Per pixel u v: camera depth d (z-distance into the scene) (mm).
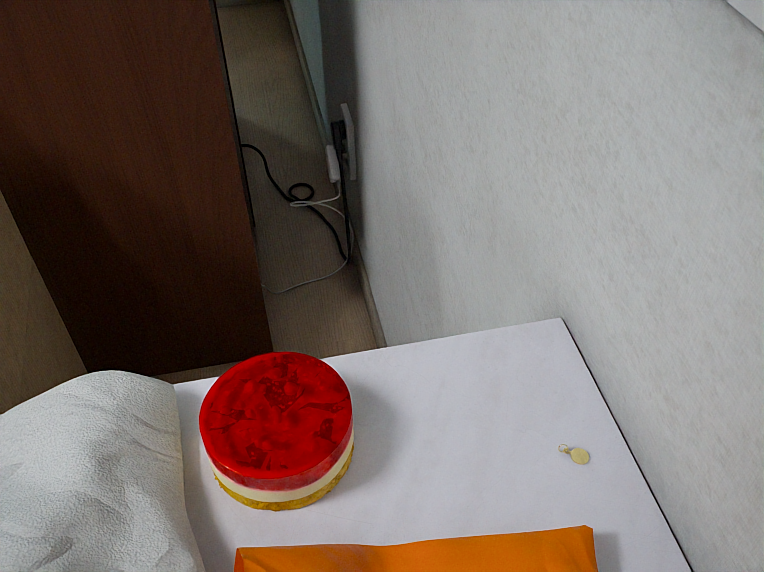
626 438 416
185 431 422
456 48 621
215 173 1105
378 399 436
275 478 363
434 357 458
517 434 419
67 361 1133
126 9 911
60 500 344
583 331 452
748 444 303
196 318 1310
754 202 275
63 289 1200
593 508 387
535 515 385
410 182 904
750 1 226
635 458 409
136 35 936
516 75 494
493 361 455
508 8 489
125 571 334
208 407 392
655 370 370
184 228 1165
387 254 1178
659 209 342
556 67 429
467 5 574
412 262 976
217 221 1169
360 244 1514
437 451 412
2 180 1039
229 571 366
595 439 416
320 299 1525
